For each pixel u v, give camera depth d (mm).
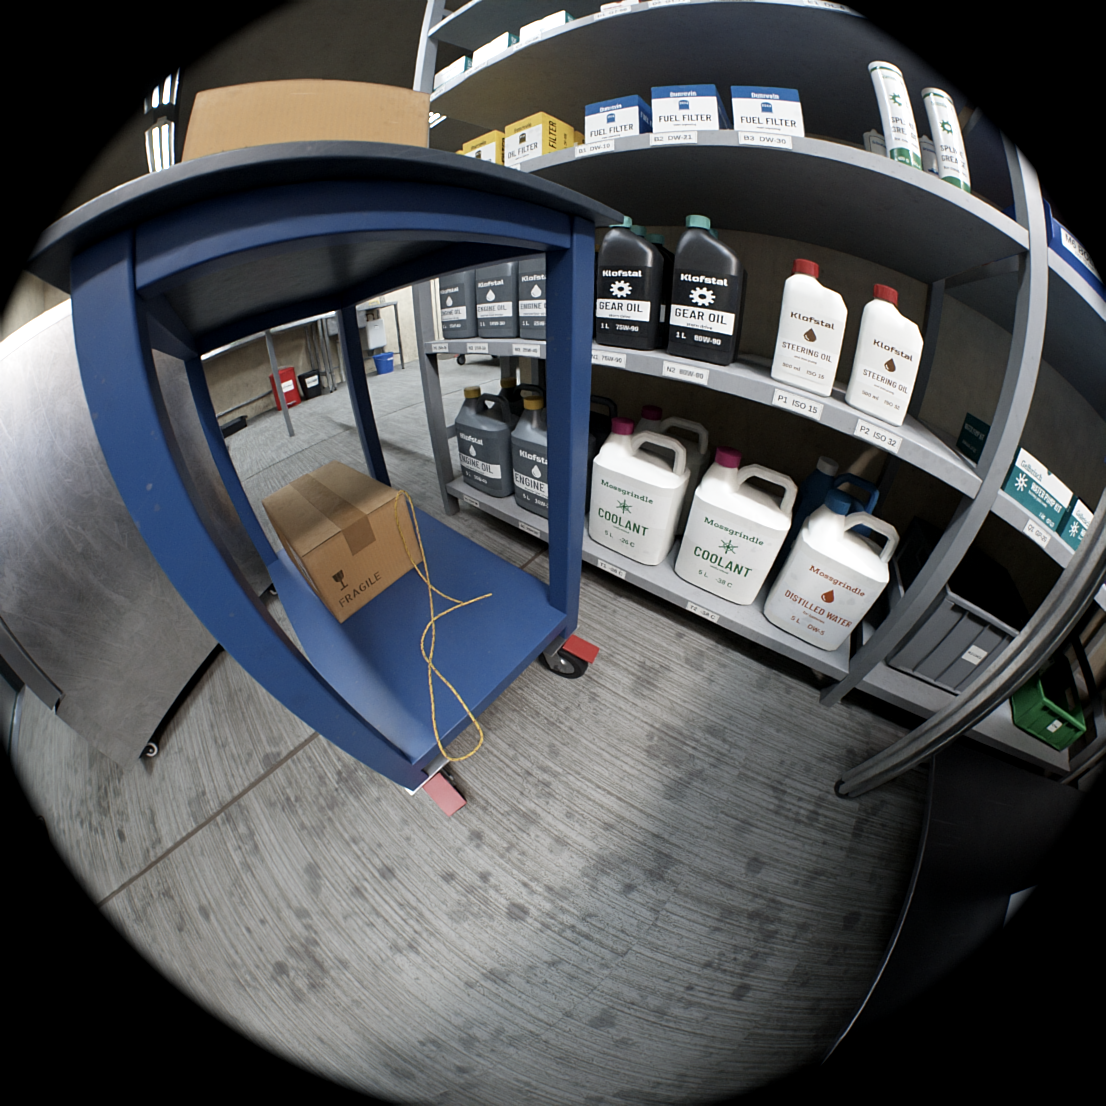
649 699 588
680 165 292
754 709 545
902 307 393
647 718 556
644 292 436
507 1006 128
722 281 362
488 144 375
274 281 225
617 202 512
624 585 837
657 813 410
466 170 112
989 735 209
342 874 275
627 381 1001
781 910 216
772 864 293
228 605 123
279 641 156
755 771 443
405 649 452
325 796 384
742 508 528
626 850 362
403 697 390
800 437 750
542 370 1153
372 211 107
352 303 482
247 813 297
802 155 157
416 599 532
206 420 372
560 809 425
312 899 215
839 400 367
